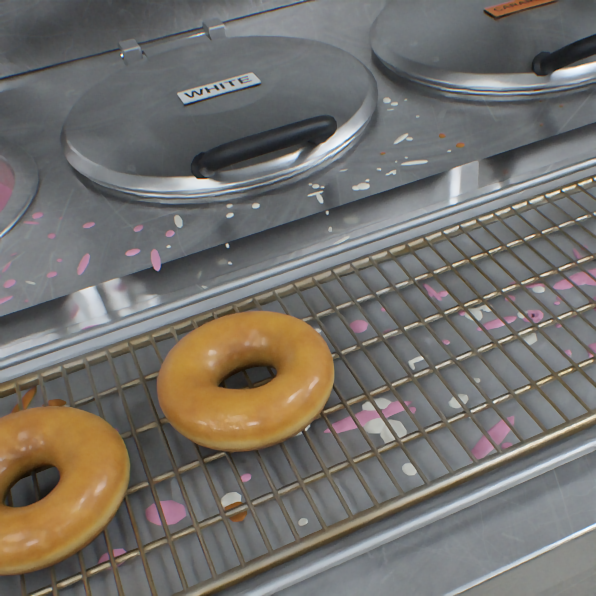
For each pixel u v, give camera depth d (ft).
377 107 1.840
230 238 1.501
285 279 1.474
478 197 1.561
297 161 1.614
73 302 1.437
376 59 2.039
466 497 1.041
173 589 1.037
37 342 1.444
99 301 1.460
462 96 1.839
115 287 1.454
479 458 1.145
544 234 1.492
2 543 0.970
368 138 1.736
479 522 1.071
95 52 2.431
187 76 1.865
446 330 1.355
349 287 1.467
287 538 1.077
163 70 1.924
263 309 1.445
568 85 1.802
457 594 1.001
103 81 1.964
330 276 1.456
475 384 1.208
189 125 1.691
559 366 1.266
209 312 1.399
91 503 1.013
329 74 1.839
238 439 1.094
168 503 1.137
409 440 1.154
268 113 1.703
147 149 1.657
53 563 1.010
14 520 0.981
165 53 2.054
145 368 1.358
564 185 1.587
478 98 1.824
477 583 1.008
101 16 2.369
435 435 1.186
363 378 1.289
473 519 1.075
